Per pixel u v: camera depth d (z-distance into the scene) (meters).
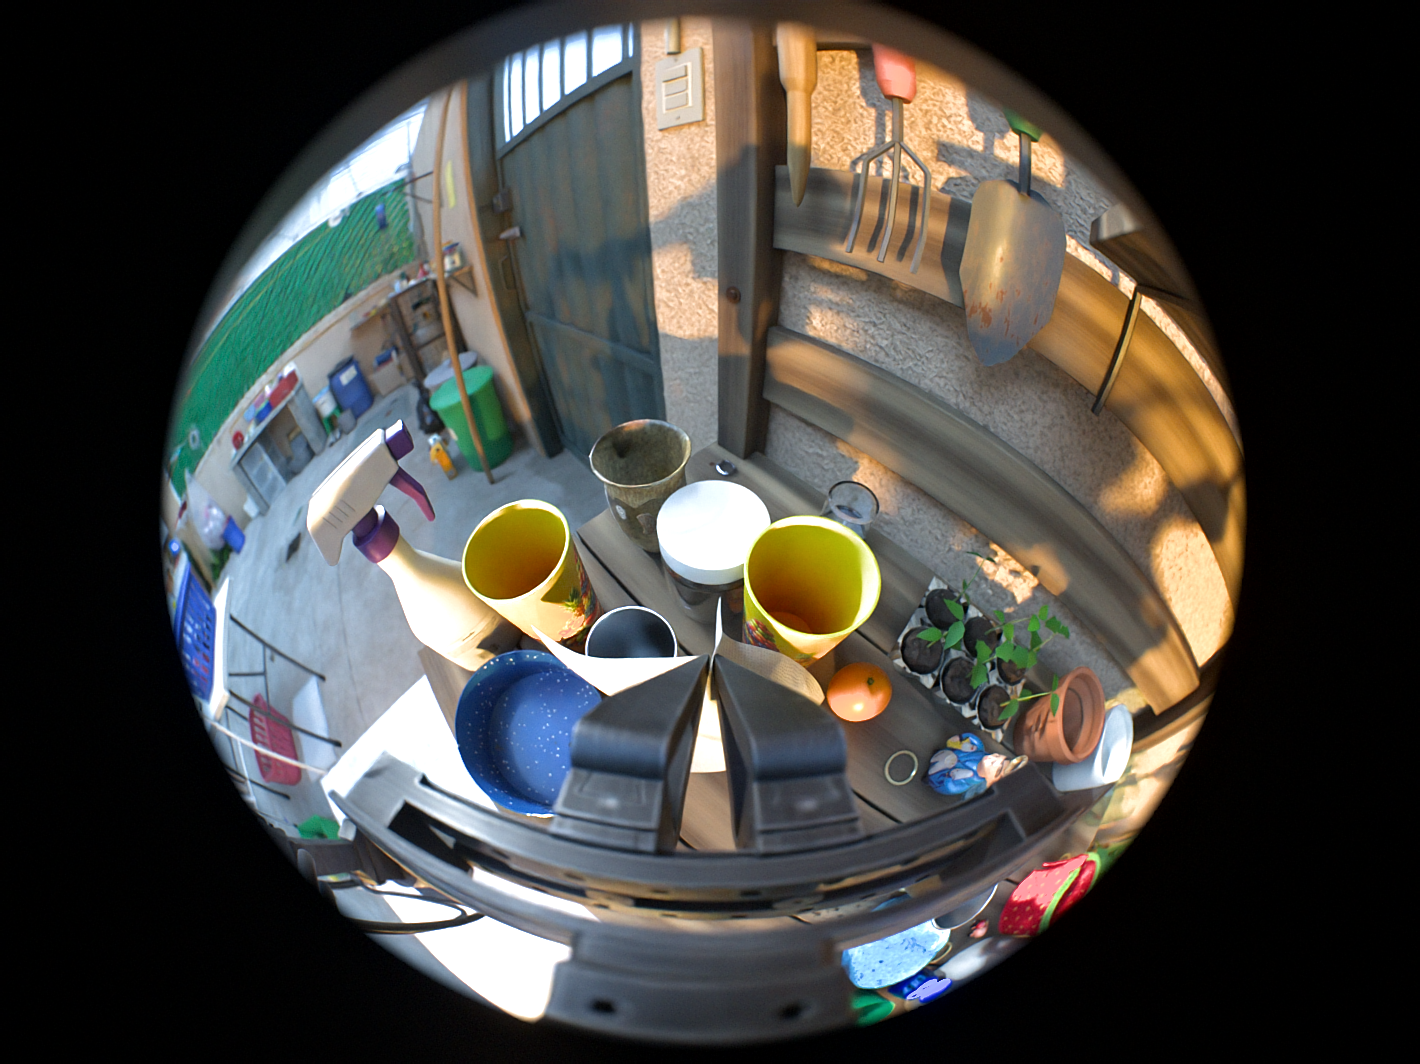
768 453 0.471
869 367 0.272
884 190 0.153
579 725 0.061
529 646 0.290
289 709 0.621
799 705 0.074
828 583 0.251
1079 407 0.146
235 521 1.256
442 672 0.263
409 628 1.080
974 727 0.207
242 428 1.113
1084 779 0.098
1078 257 0.081
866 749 0.225
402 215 1.629
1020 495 0.210
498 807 0.187
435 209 0.642
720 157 0.193
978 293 0.145
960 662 0.229
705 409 0.516
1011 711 0.171
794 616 0.306
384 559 0.160
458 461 1.726
